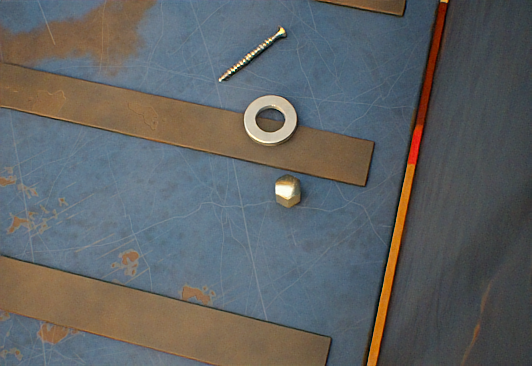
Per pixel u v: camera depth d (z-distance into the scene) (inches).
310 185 16.01
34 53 17.53
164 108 16.73
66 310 15.18
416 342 9.56
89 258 15.66
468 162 8.48
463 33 12.56
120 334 14.95
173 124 16.58
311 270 15.34
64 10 17.92
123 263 15.58
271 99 16.50
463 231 7.70
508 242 5.45
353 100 16.69
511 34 7.45
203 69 17.16
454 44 13.86
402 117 16.48
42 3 18.03
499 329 5.12
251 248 15.57
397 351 11.72
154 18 17.72
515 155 5.90
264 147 16.27
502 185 6.16
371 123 16.47
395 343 12.34
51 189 16.26
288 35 17.38
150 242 15.72
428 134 15.27
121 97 16.89
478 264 6.44
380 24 17.37
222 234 15.71
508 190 5.87
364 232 15.57
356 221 15.67
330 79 16.91
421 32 17.24
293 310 15.06
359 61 17.04
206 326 14.93
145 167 16.34
